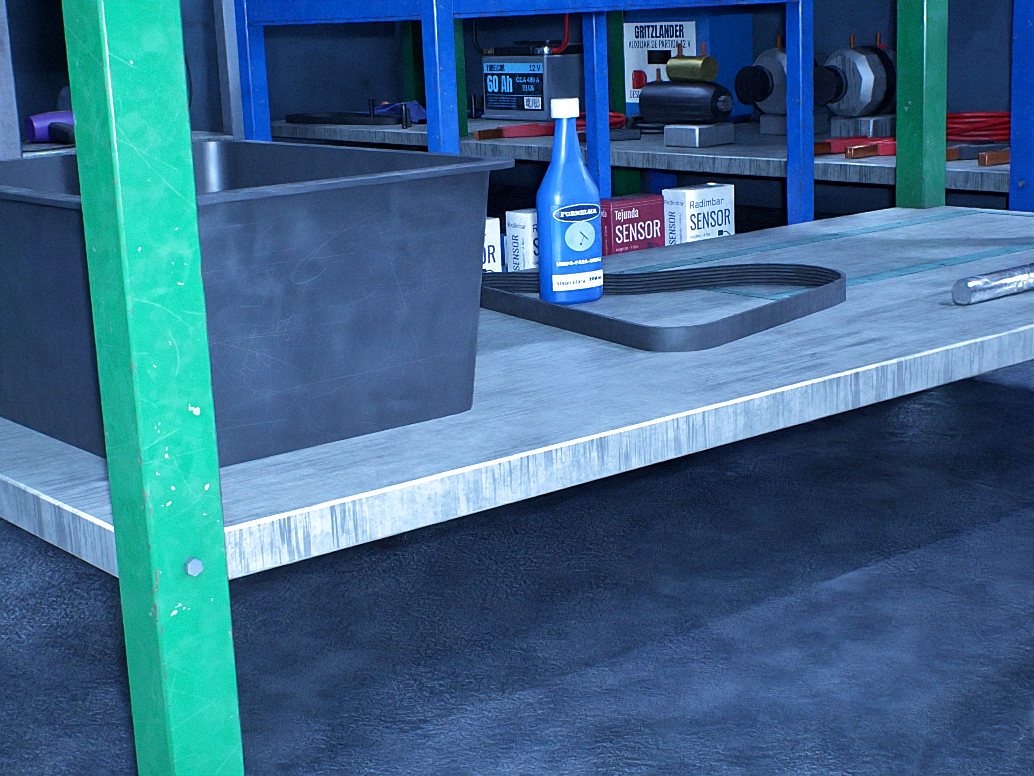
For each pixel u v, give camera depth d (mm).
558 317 1436
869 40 3496
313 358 1065
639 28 3653
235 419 1038
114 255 860
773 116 3280
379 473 1011
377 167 1236
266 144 1354
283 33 4572
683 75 3119
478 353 1348
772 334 1372
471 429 1107
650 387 1204
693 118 3106
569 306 1538
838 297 1486
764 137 3256
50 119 3953
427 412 1133
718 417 1147
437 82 1802
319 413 1077
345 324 1074
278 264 1032
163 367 875
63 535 981
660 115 3169
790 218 2209
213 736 928
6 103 1698
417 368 1119
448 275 1118
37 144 3946
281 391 1055
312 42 4633
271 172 1352
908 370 1270
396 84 4826
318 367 1069
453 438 1085
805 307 1439
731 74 3582
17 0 4099
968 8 3296
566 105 1514
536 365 1294
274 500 964
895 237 1875
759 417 1173
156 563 890
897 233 1905
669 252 1838
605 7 1935
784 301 1410
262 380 1044
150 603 899
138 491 886
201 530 904
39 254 1071
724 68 3567
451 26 1801
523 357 1325
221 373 1024
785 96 3213
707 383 1208
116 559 928
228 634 924
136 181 851
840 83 3056
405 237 1088
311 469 1027
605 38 2458
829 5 3561
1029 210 2454
